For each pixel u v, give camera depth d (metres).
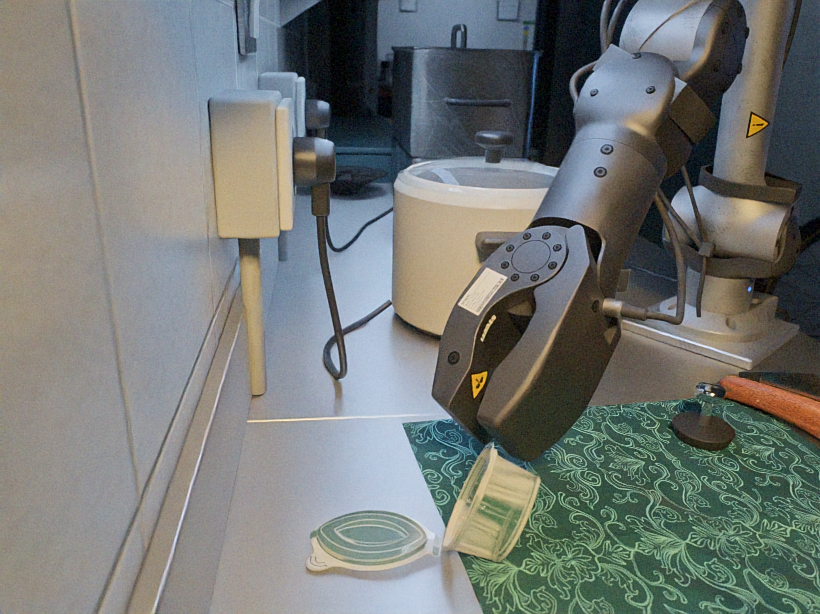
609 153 0.425
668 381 0.602
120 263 0.243
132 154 0.260
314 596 0.354
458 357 0.387
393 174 1.295
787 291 3.684
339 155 1.548
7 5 0.158
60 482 0.185
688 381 0.604
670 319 0.390
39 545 0.171
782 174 3.961
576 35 3.533
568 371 0.383
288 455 0.475
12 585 0.156
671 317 0.391
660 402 0.564
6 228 0.156
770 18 0.566
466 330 0.391
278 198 0.463
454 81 0.991
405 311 0.672
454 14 10.000
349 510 0.421
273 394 0.557
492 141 0.646
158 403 0.294
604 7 0.469
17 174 0.162
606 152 0.426
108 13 0.234
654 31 0.469
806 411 0.514
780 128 3.858
